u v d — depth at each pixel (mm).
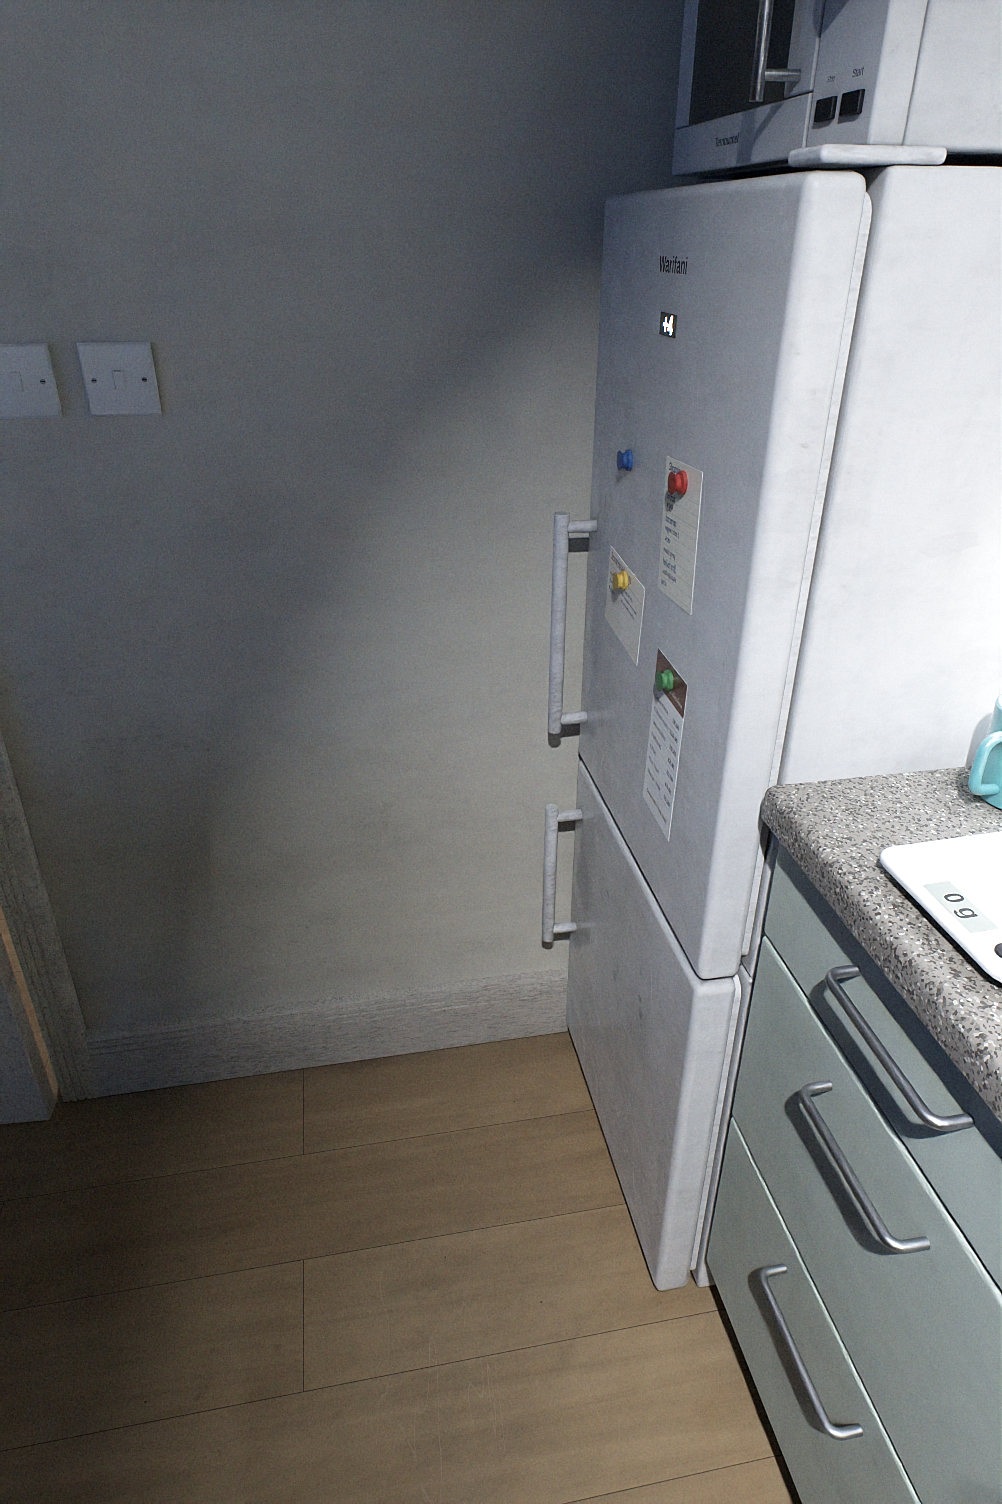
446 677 1458
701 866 1024
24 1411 1251
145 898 1546
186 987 1648
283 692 1419
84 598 1298
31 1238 1466
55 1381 1284
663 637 1081
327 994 1716
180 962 1620
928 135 741
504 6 1072
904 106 729
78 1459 1202
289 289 1167
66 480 1222
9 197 1070
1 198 1069
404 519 1329
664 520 1043
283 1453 1209
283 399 1225
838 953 847
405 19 1061
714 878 999
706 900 1020
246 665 1388
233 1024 1686
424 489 1315
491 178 1151
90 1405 1258
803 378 758
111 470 1227
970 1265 693
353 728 1470
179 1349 1321
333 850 1570
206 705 1406
